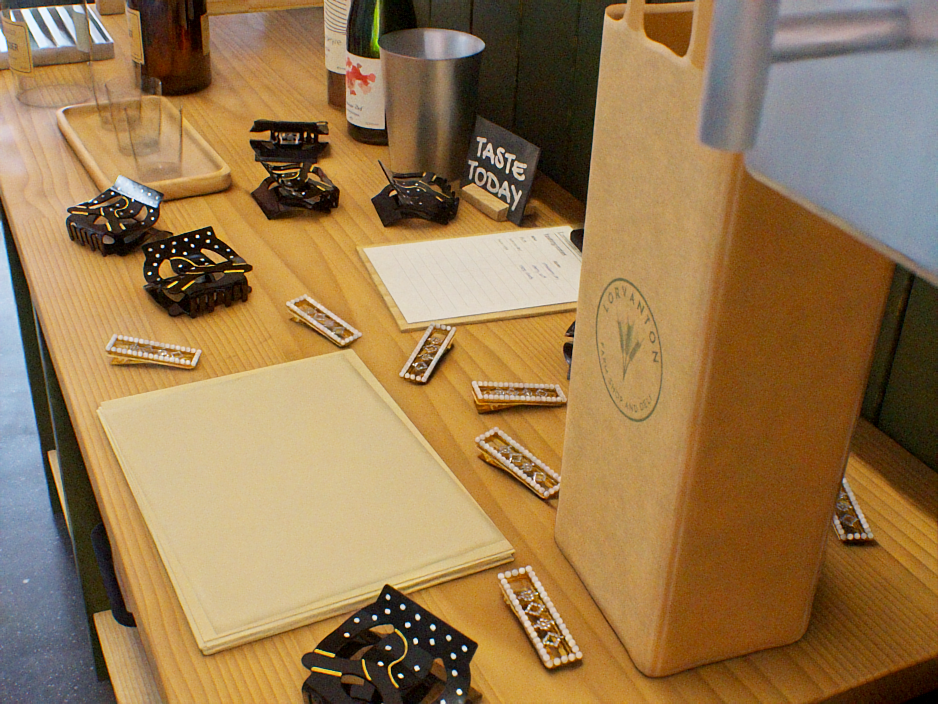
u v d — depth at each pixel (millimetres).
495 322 1015
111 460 824
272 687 651
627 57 581
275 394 886
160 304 1004
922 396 853
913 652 692
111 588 837
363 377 911
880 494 824
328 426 852
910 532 789
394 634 648
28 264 1076
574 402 701
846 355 591
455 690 618
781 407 594
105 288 1041
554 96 1263
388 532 753
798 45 226
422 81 1196
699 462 592
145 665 1682
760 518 631
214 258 1099
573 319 1025
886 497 822
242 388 892
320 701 618
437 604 713
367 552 736
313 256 1111
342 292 1051
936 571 756
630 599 670
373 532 753
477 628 696
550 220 1202
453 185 1271
